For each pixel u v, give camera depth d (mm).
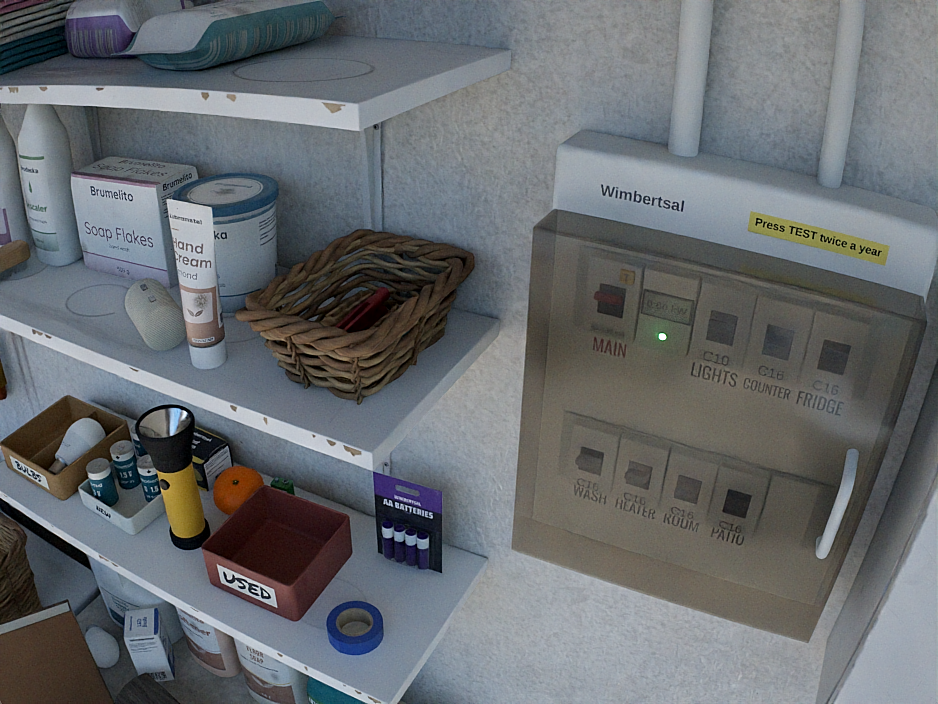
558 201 638
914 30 498
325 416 645
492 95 687
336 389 671
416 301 664
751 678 865
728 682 883
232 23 560
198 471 1026
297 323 620
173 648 1262
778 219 562
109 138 928
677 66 576
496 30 656
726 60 583
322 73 555
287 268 884
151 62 587
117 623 1283
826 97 559
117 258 849
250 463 1089
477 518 937
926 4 482
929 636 557
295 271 702
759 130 597
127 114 895
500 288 778
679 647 891
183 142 875
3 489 1016
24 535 1215
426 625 865
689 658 893
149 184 777
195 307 669
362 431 629
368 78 537
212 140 854
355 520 1008
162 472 884
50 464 1054
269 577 838
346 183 801
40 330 758
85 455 1026
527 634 997
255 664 1115
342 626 857
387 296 756
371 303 736
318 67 576
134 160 852
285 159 821
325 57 614
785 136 589
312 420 640
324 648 831
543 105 671
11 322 782
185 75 570
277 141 815
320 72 558
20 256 862
